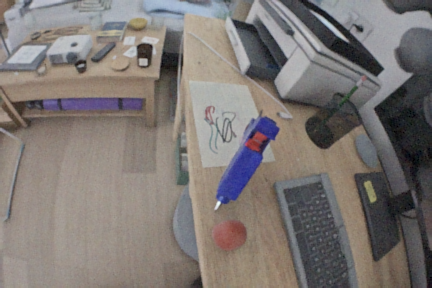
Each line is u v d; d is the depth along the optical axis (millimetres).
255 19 482
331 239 248
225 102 332
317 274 211
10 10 571
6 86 481
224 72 379
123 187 863
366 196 326
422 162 243
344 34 437
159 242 796
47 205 656
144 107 1000
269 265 216
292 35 323
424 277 241
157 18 968
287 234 240
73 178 779
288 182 275
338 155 375
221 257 205
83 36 618
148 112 953
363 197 324
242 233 190
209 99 324
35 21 625
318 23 287
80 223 695
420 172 246
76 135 887
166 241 810
